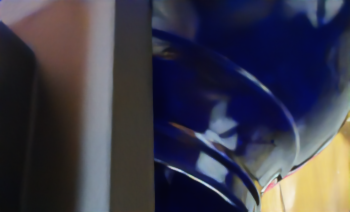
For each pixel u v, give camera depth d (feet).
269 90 0.331
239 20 0.310
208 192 0.330
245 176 0.337
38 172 0.222
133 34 0.245
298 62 0.329
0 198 0.212
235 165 0.331
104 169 0.207
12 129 0.228
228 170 0.330
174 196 0.338
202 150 0.320
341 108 0.366
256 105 0.332
